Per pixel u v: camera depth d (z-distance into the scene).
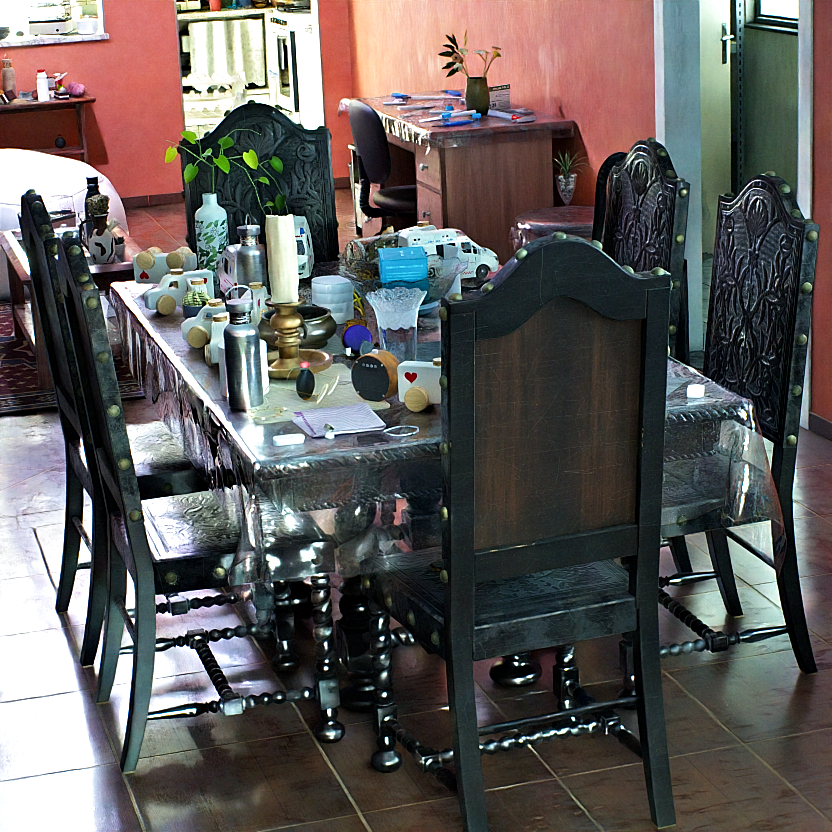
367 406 3.998
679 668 4.620
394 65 10.577
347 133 11.541
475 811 3.733
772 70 9.213
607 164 5.221
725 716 4.352
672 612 4.668
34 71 10.937
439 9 9.697
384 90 10.824
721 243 4.635
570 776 4.105
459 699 3.702
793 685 4.494
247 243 4.850
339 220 10.570
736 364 4.567
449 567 3.625
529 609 3.764
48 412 7.072
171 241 10.201
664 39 7.154
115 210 9.134
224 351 4.051
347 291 4.761
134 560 4.096
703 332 7.781
